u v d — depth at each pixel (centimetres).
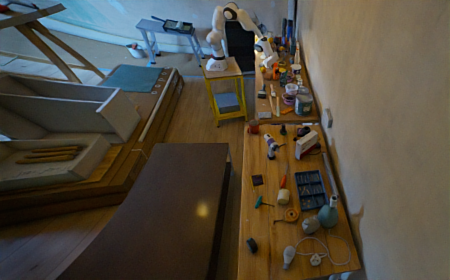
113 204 208.0
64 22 368.3
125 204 165.9
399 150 91.9
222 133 285.2
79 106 209.4
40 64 320.6
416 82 80.5
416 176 82.4
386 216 104.2
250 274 118.5
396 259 97.6
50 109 209.8
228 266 185.8
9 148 205.3
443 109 69.1
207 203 173.5
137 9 358.1
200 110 308.2
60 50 345.6
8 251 191.3
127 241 151.1
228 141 277.6
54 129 222.0
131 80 289.6
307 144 171.2
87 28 371.7
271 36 312.5
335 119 171.4
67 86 218.3
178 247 150.5
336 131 170.1
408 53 84.3
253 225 136.2
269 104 216.9
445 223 70.1
